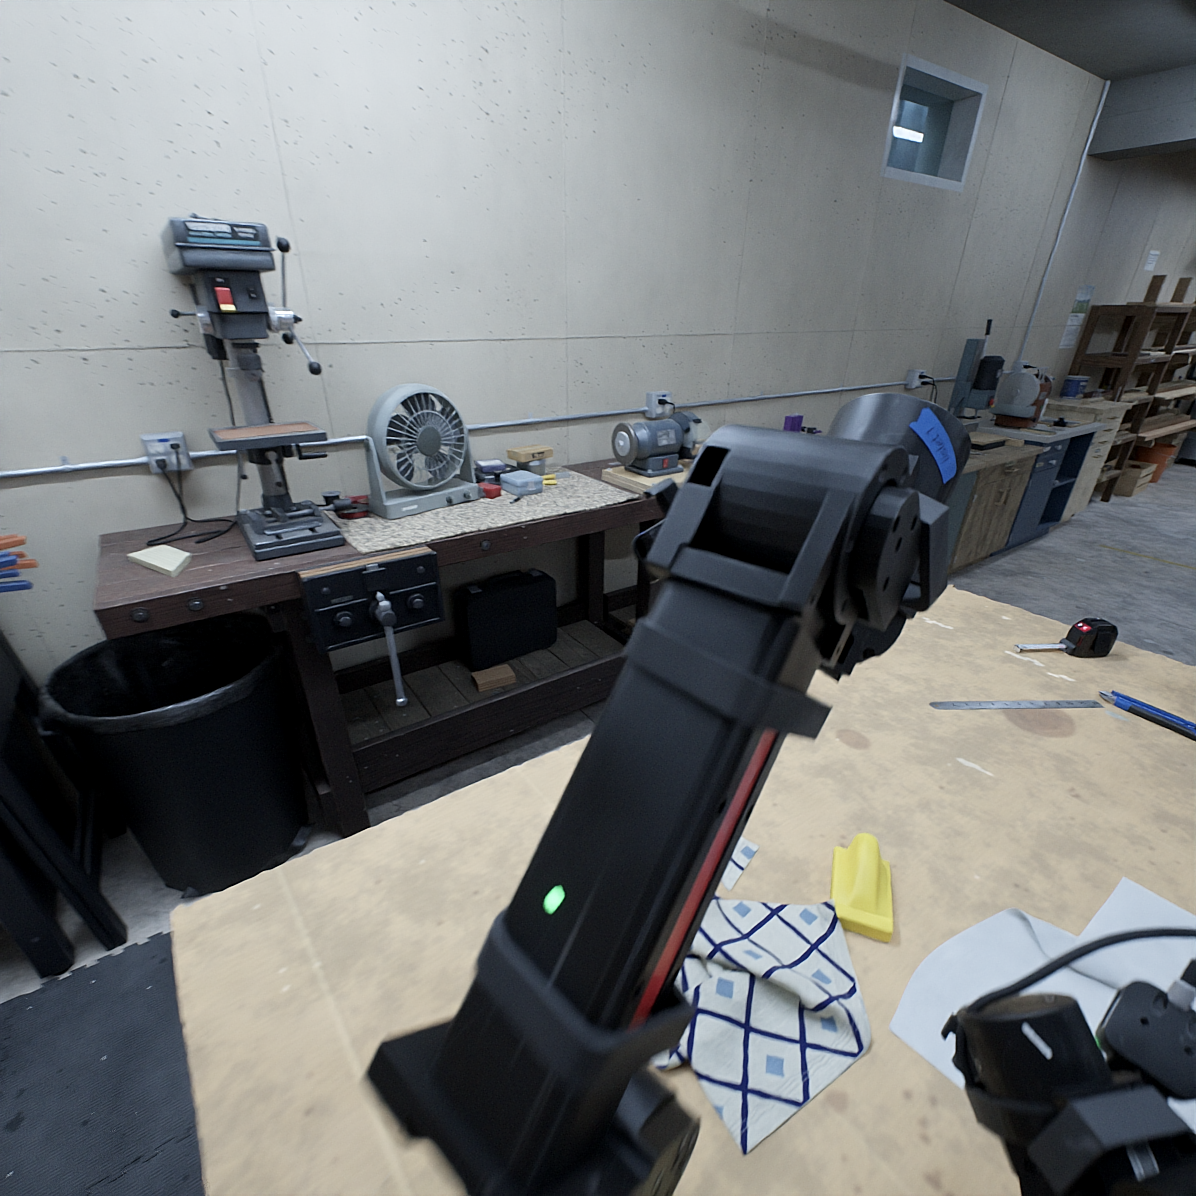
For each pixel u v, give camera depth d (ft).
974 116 10.469
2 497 5.314
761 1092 1.867
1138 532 16.134
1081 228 13.881
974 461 11.632
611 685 8.134
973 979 2.191
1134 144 12.205
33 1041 4.798
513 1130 0.576
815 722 0.675
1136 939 1.098
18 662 5.637
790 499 0.620
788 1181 1.683
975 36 9.676
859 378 11.459
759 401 10.183
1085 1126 0.921
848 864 2.534
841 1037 2.009
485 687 7.563
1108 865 2.651
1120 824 2.864
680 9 6.933
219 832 5.702
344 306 6.213
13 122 4.527
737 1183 1.678
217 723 5.244
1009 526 13.722
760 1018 2.057
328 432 6.598
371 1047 1.979
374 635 5.387
